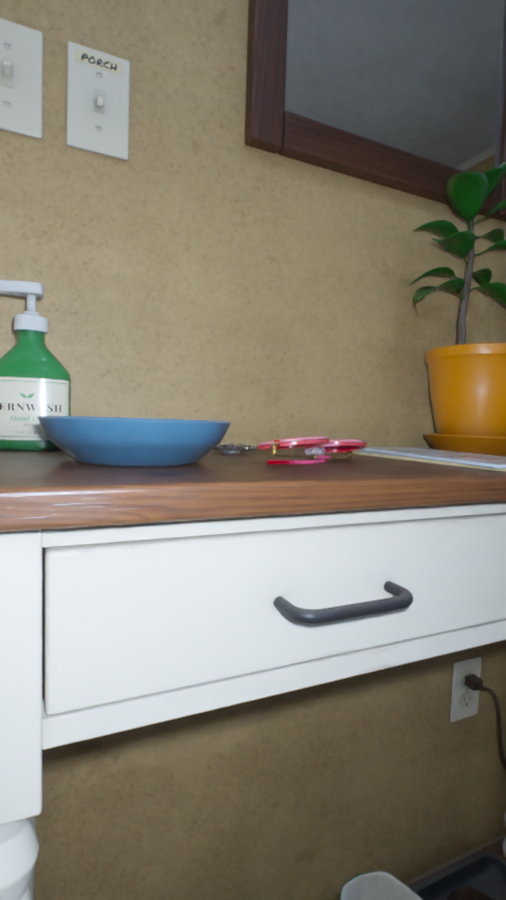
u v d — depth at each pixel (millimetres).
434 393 682
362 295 731
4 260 529
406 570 378
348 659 363
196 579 305
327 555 346
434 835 886
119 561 283
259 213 651
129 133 573
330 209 696
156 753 645
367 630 366
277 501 295
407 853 860
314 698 748
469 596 411
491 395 622
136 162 579
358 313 730
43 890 596
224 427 371
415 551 381
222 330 641
